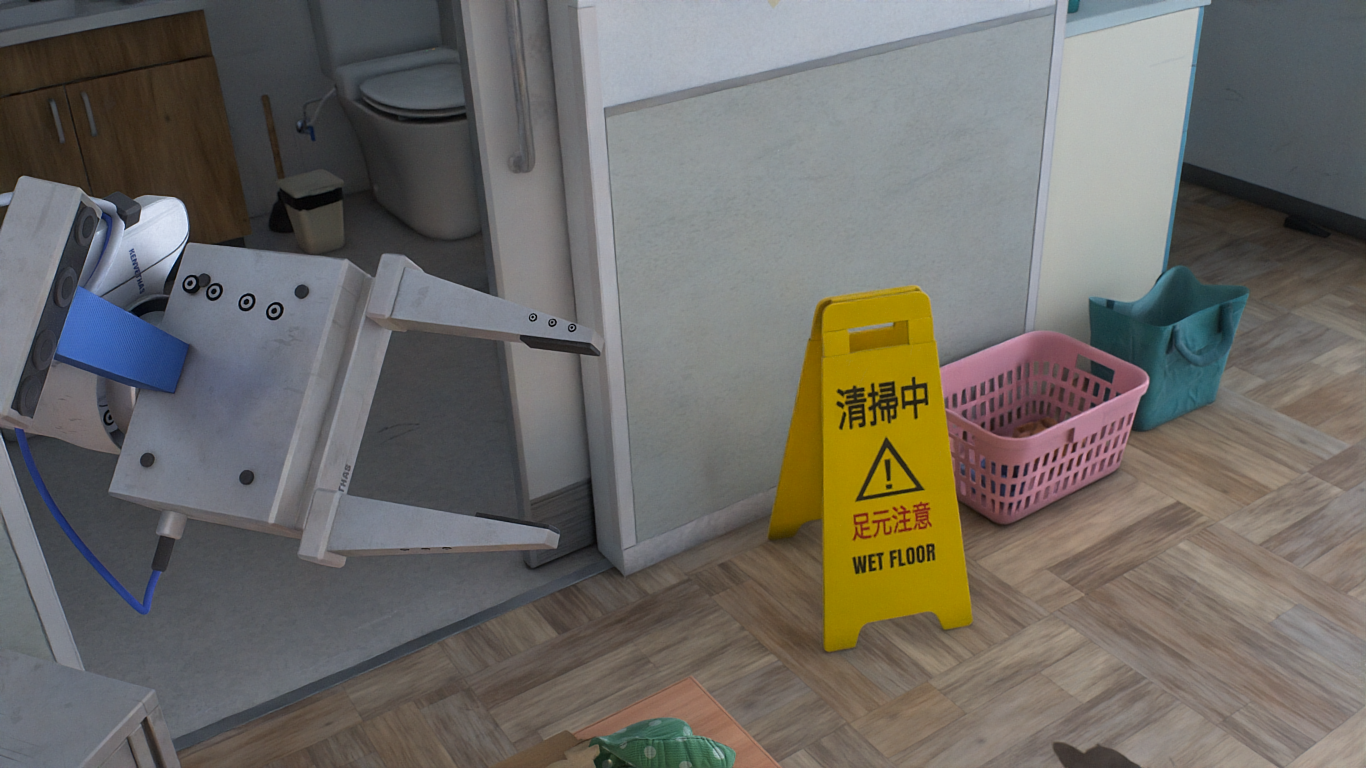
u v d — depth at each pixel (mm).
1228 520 2400
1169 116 2728
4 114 3177
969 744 1926
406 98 3541
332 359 525
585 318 2134
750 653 2127
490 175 1983
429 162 3650
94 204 473
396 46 3927
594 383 2184
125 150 3382
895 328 2087
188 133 3458
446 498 2583
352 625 2239
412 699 2066
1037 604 2209
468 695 2068
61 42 3207
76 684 1020
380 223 3982
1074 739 1924
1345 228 3576
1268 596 2197
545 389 2203
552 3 1896
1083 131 2588
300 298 526
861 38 2148
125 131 3363
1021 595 2232
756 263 2210
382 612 2267
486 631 2208
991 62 2340
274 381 518
